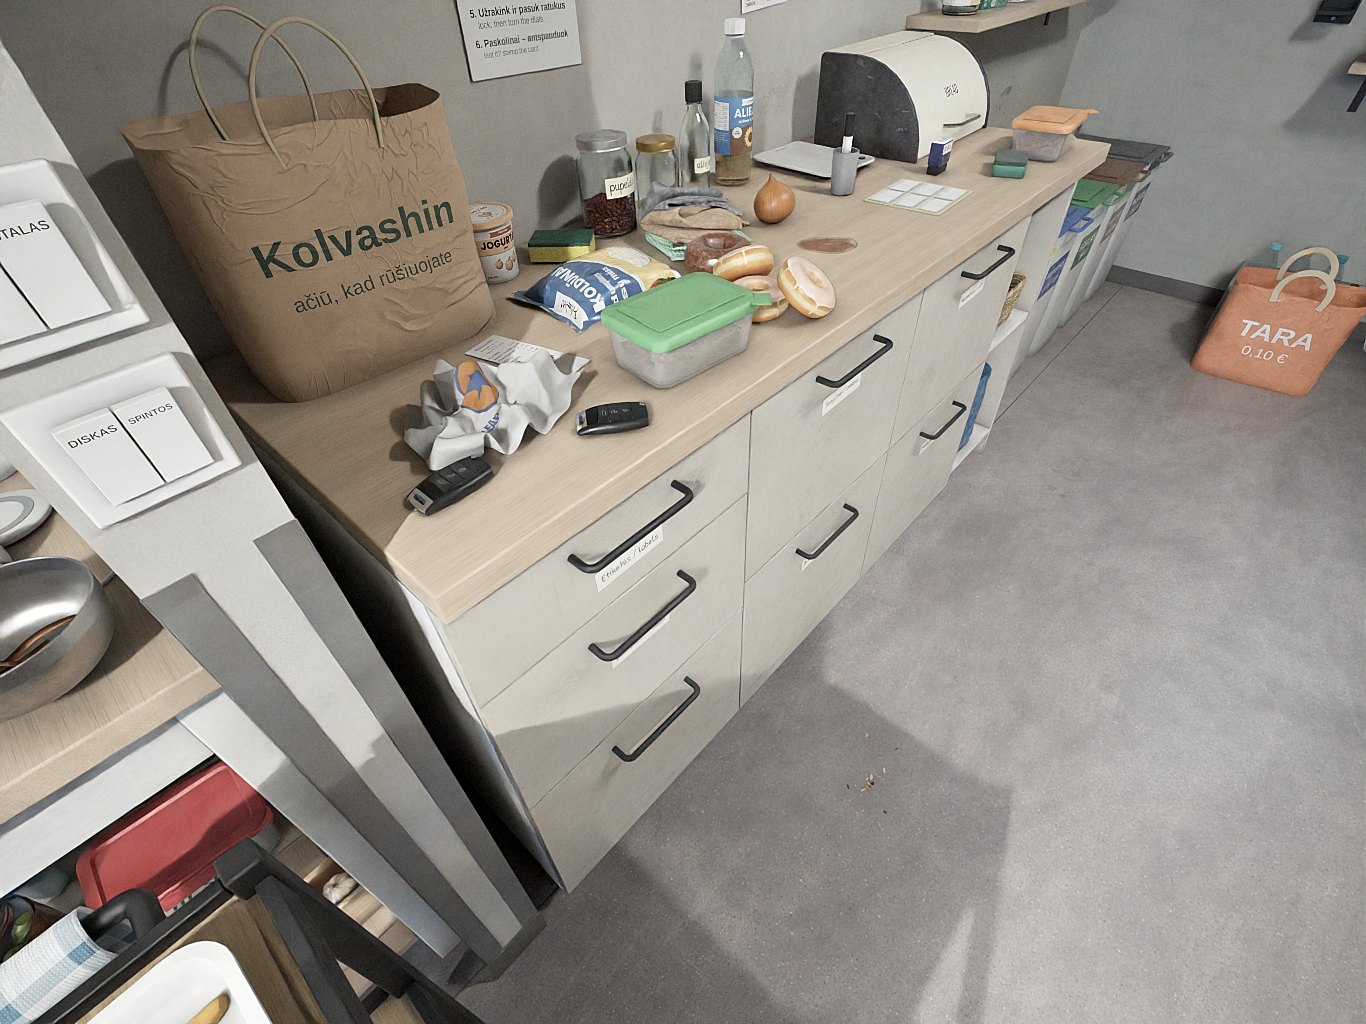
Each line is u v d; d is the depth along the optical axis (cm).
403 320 80.0
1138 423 219.1
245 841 46.0
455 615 56.8
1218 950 109.5
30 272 30.6
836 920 114.3
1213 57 240.2
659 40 116.1
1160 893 116.0
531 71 100.8
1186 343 257.0
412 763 68.7
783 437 93.7
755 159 141.3
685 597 84.8
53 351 32.9
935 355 127.5
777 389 82.0
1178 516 185.9
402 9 84.9
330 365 76.5
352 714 59.6
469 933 95.1
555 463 67.0
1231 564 172.1
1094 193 217.8
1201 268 275.0
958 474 202.3
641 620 86.2
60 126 67.0
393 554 58.1
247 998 39.2
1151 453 207.2
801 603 133.4
